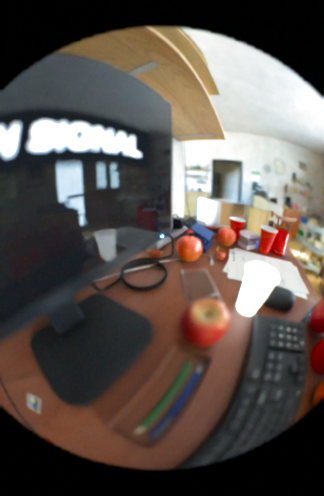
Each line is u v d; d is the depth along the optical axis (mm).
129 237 199
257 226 1608
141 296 296
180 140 677
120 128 125
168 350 179
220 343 180
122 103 108
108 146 123
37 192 79
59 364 117
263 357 122
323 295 794
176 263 425
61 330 166
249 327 197
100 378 116
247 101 1127
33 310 89
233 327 205
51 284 108
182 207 953
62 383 90
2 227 58
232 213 1796
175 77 144
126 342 177
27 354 114
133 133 145
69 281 127
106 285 327
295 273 319
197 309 184
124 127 129
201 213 2085
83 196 121
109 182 144
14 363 79
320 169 1494
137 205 198
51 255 105
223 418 55
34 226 85
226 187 5775
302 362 71
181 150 755
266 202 1417
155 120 170
